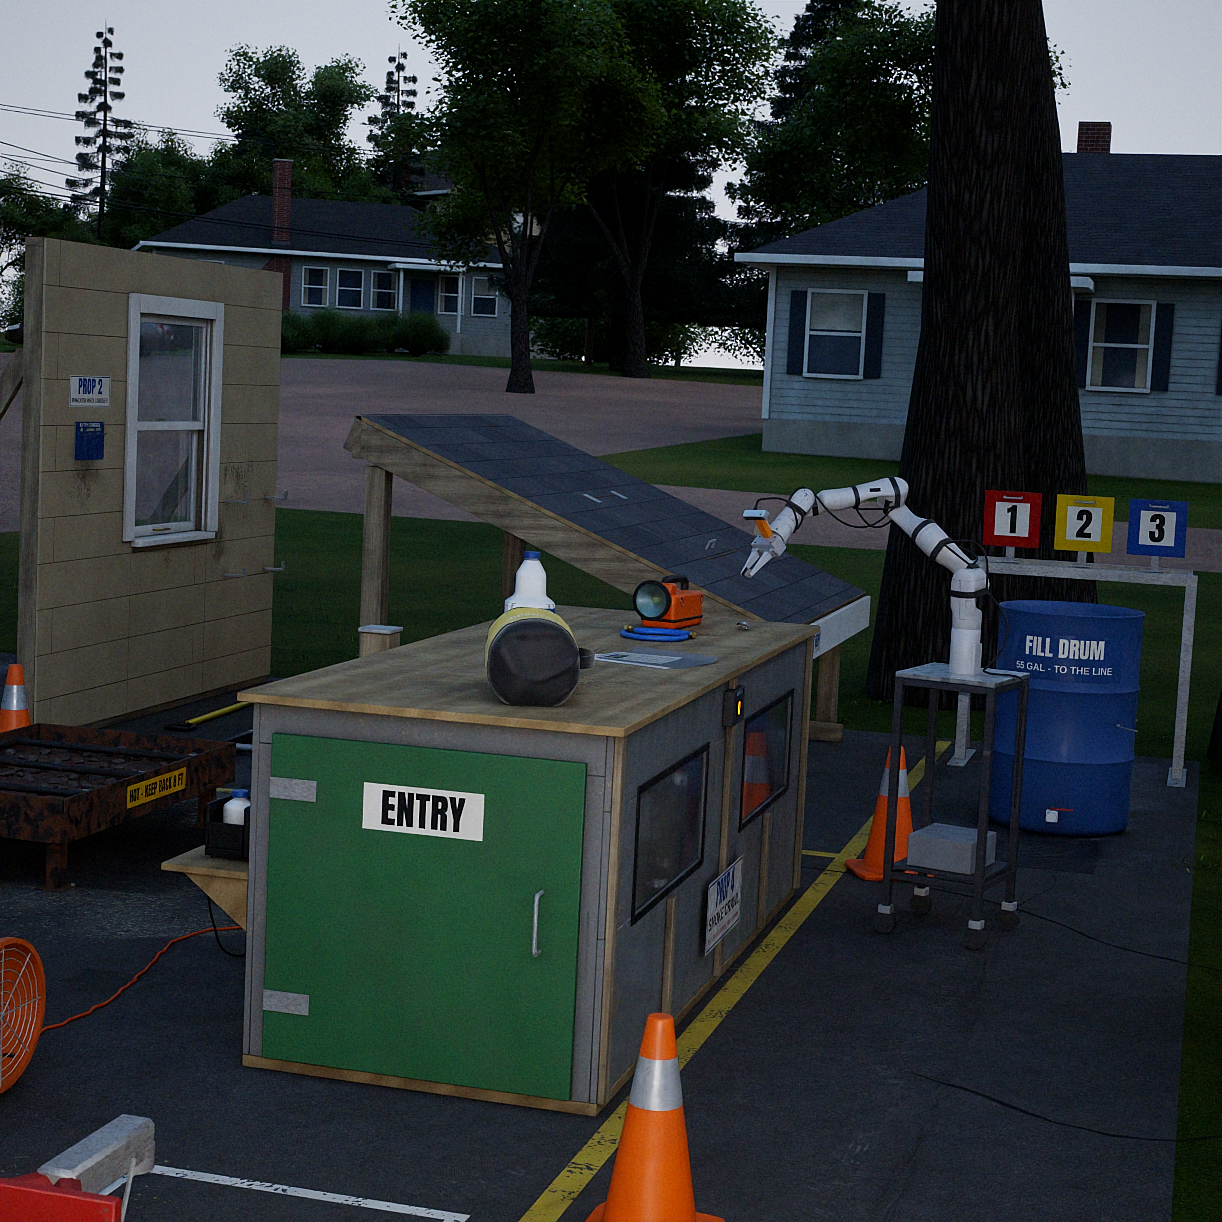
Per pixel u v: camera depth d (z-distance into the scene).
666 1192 4.188
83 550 9.613
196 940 6.334
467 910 5.001
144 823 7.903
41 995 5.029
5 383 9.282
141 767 7.666
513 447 10.031
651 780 5.234
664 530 9.665
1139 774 10.015
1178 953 6.740
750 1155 4.776
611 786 4.900
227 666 11.119
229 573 11.061
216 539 10.888
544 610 5.341
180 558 10.523
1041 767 8.475
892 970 6.376
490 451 9.640
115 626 9.946
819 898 7.239
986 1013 5.975
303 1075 5.170
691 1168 4.679
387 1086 5.118
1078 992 6.235
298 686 5.244
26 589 9.287
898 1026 5.811
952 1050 5.620
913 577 11.881
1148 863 8.057
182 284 10.332
